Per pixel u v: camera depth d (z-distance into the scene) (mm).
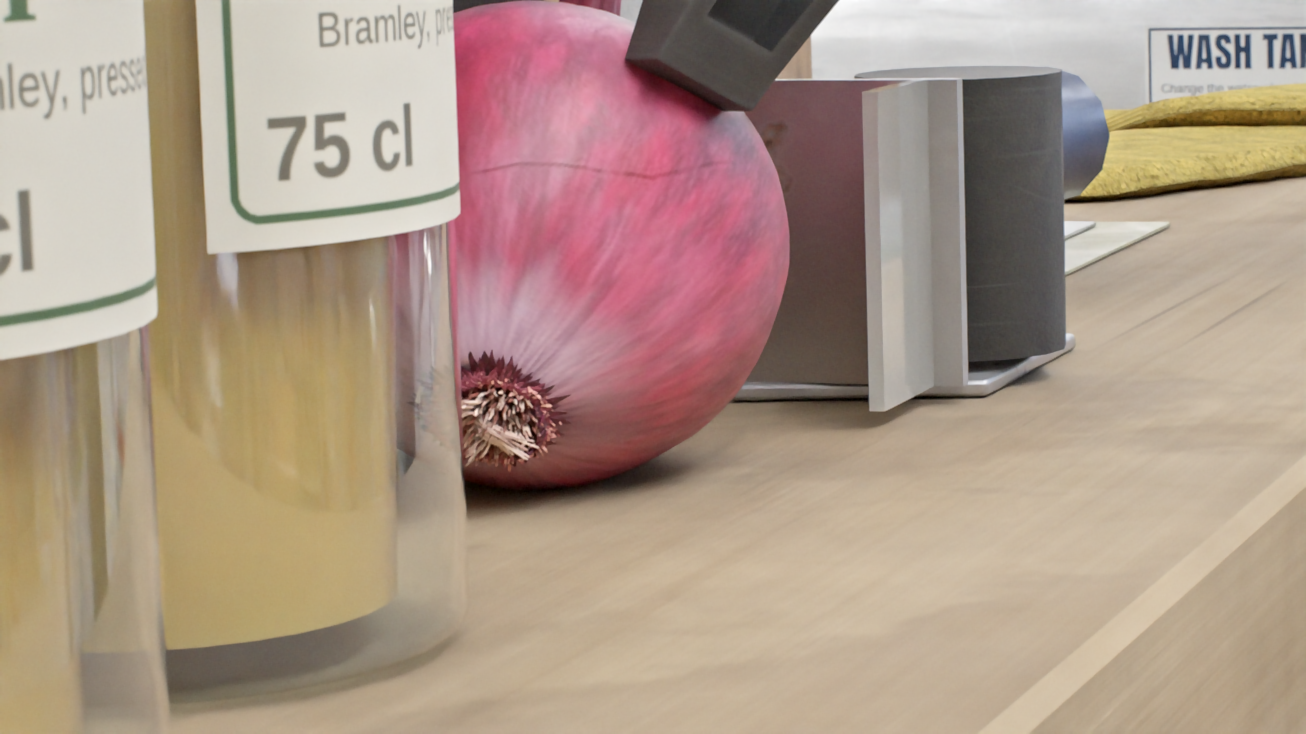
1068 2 3520
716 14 537
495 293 524
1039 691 420
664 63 530
